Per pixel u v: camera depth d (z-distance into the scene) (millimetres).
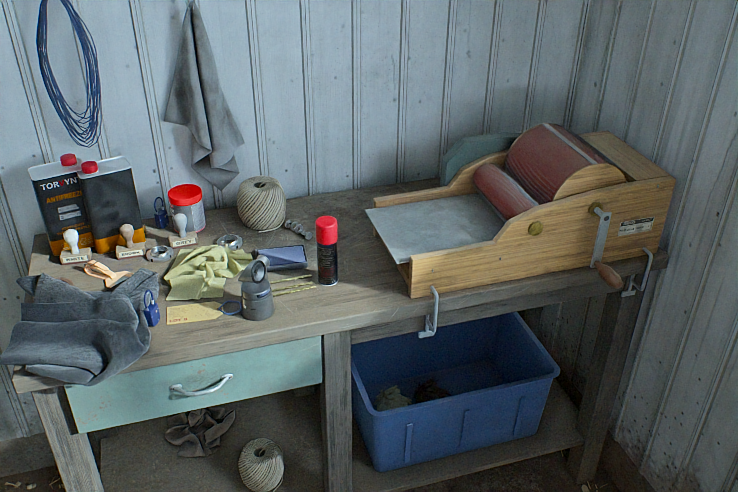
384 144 1848
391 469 1857
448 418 1804
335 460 1675
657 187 1497
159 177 1711
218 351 1360
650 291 1749
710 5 1419
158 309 1385
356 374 1820
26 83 1506
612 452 2035
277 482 1803
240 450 1915
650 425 1836
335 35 1655
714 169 1479
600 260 1503
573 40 1852
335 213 1745
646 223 1546
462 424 1837
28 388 1276
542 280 1521
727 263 1486
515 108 1909
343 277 1522
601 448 1983
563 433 1973
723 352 1532
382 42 1699
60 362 1268
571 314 2132
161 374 1366
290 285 1497
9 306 1774
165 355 1328
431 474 1854
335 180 1861
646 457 1869
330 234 1427
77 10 1461
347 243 1633
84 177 1489
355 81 1726
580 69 1886
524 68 1852
